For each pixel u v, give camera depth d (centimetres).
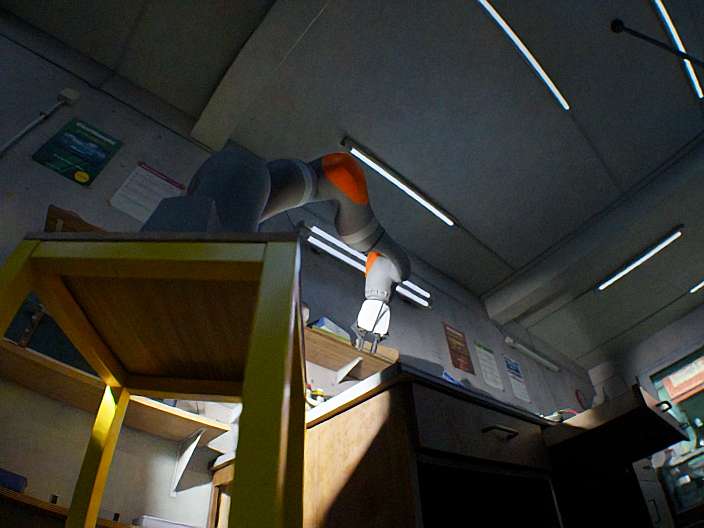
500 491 92.7
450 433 70.8
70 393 96.5
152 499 103.5
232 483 24.3
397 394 72.3
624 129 252.0
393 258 126.0
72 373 89.1
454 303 340.1
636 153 266.7
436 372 255.4
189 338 56.9
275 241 43.4
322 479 76.9
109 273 41.5
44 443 91.1
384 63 223.7
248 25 202.8
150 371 64.7
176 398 65.2
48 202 136.7
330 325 182.9
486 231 325.9
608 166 276.8
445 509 107.2
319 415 85.4
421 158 274.1
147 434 115.8
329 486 74.1
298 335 50.8
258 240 43.2
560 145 264.7
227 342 57.7
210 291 49.1
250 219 69.2
